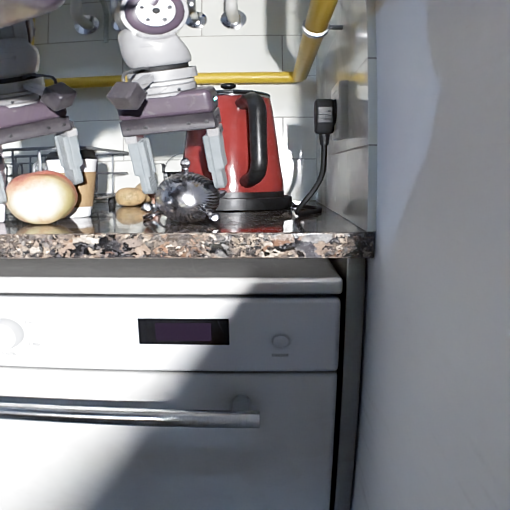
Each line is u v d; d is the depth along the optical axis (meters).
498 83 0.238
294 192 1.153
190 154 0.874
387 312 0.496
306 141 1.132
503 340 0.240
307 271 0.630
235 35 1.091
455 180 0.307
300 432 0.625
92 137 1.137
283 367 0.605
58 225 0.647
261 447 0.630
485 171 0.261
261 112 0.782
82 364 0.609
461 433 0.288
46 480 0.647
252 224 0.637
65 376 0.617
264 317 0.594
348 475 0.649
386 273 0.502
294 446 0.629
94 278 0.597
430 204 0.359
